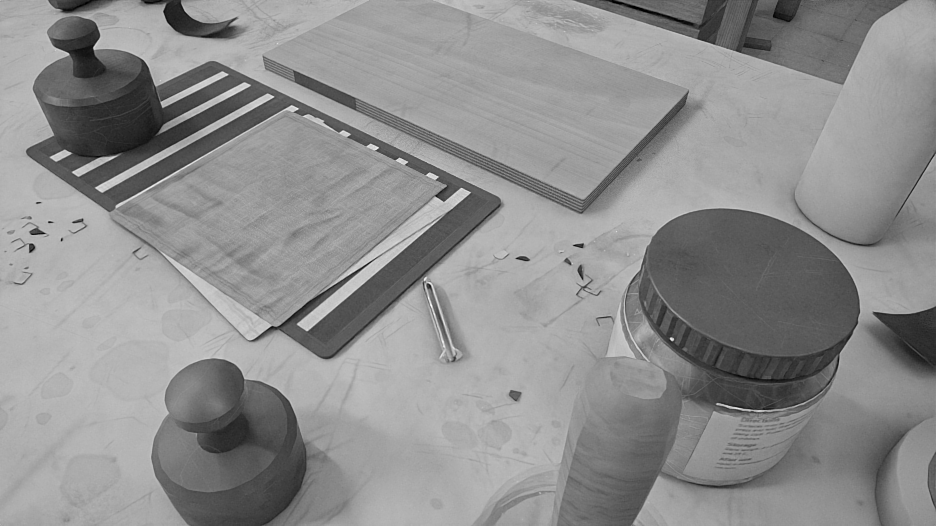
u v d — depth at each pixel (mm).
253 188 506
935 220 502
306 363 400
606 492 165
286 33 690
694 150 559
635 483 159
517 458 359
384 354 406
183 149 542
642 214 501
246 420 326
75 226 481
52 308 427
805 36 2514
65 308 427
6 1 730
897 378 400
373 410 379
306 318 421
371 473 352
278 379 392
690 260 315
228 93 602
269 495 318
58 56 649
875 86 420
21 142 550
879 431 375
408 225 481
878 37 414
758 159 552
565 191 495
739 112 601
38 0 733
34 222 483
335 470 353
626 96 588
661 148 560
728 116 596
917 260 471
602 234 485
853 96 438
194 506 306
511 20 719
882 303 442
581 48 679
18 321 419
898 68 403
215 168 522
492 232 484
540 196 513
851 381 398
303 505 339
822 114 601
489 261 463
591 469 160
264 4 736
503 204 506
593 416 149
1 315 422
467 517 336
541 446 365
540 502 342
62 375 391
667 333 301
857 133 440
